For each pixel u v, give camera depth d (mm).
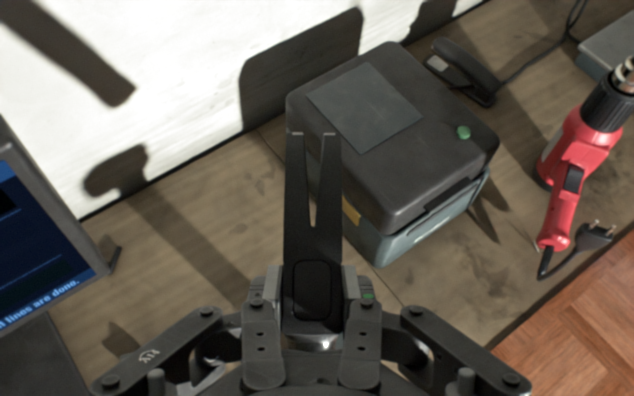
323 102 729
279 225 817
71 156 706
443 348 180
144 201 826
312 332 226
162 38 655
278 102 911
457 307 767
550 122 943
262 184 852
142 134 760
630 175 895
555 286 790
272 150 885
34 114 621
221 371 205
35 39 553
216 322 197
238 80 803
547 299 779
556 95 974
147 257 781
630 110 699
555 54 1026
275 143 892
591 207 860
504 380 160
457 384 172
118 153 758
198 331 189
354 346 171
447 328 191
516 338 745
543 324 757
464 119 729
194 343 186
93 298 747
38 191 463
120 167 783
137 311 741
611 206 863
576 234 627
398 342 201
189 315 200
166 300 751
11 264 510
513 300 776
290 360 174
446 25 1051
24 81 581
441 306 766
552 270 713
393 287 777
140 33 629
